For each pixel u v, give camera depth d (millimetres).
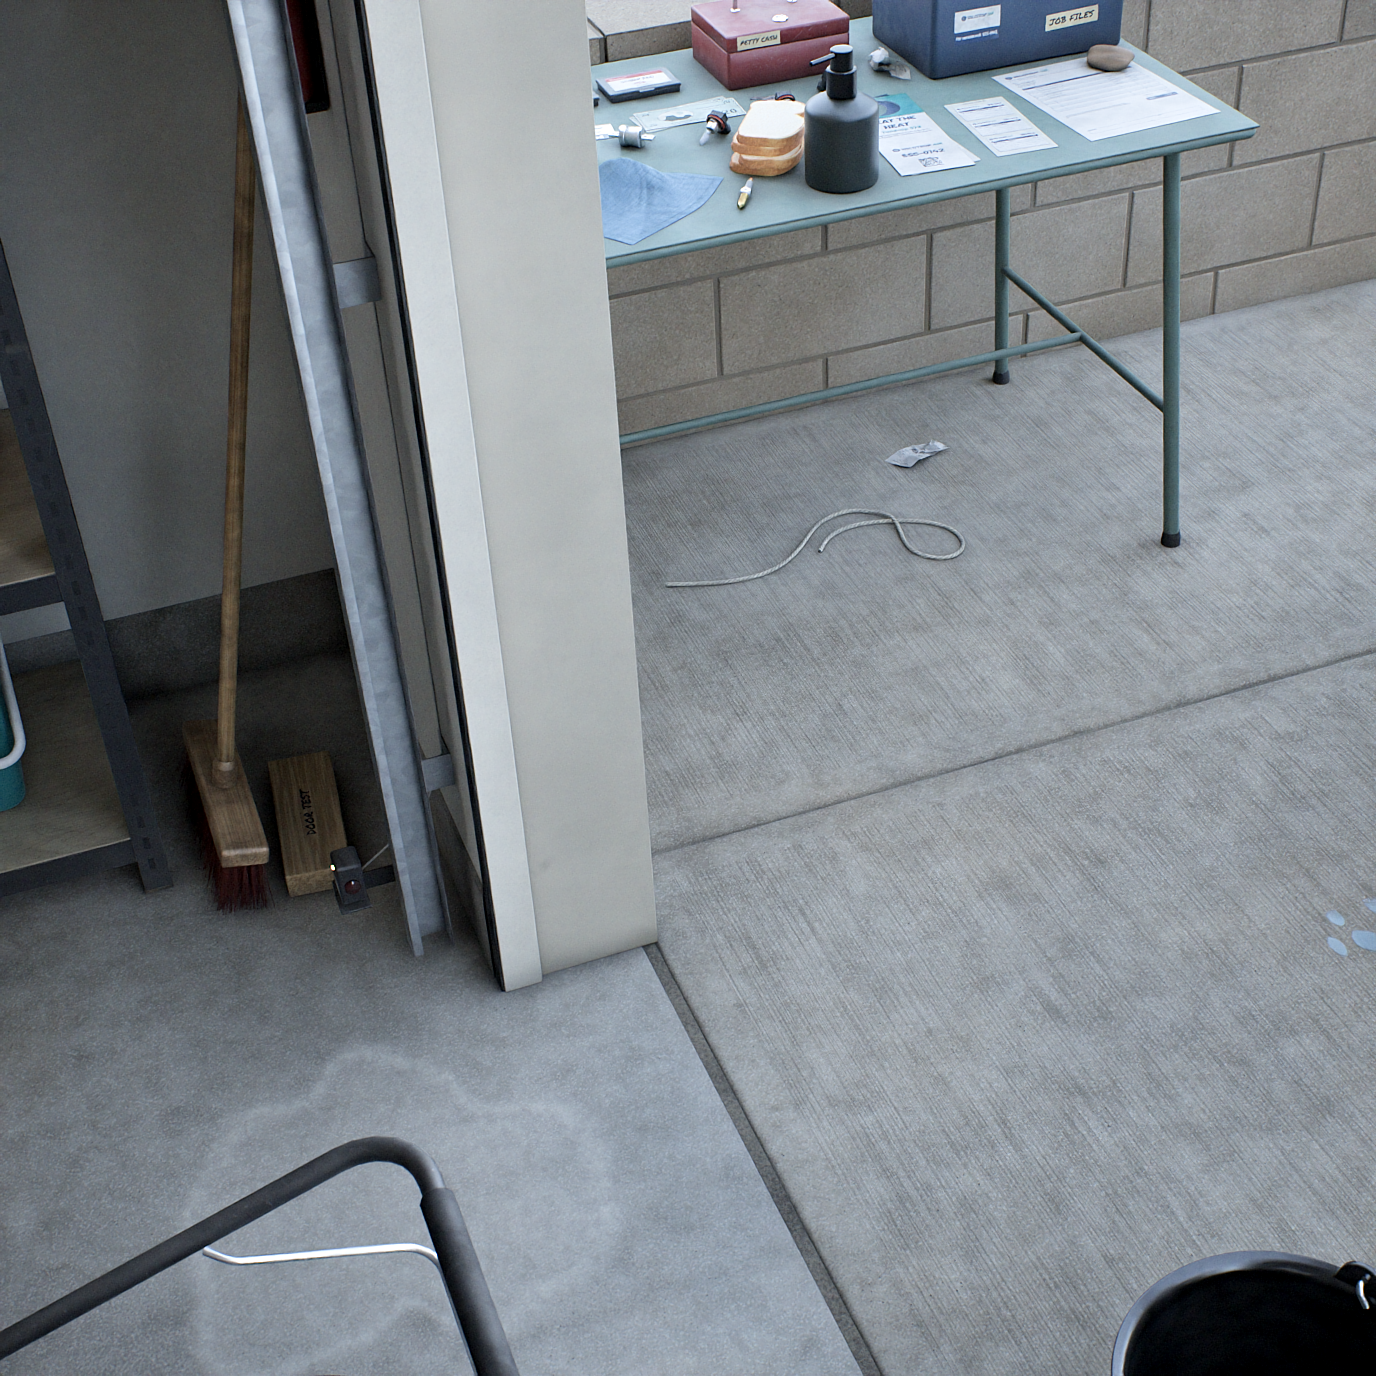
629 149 2983
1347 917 2697
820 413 3788
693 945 2708
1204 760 2961
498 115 1991
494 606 2304
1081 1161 2399
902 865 2813
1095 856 2811
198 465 3004
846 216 2798
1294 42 3744
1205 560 3360
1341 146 3921
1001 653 3184
